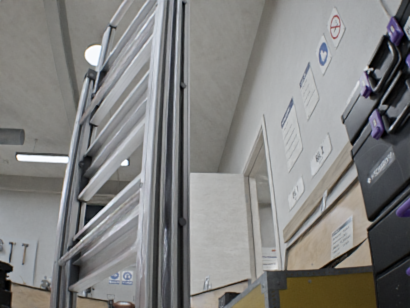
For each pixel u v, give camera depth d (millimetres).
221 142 5236
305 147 2322
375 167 628
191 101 4518
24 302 1848
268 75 3211
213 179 3956
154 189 467
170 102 561
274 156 2971
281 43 2849
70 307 743
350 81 1733
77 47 3733
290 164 2579
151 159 487
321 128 2084
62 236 816
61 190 5854
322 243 1295
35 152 5335
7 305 1423
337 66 1876
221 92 4396
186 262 436
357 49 1648
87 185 818
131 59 876
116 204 663
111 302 4729
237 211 3786
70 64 3913
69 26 3490
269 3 3182
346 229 1129
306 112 2312
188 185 491
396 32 523
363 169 672
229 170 4871
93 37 3637
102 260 674
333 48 1919
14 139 4278
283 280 774
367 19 1529
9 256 5090
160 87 554
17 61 3816
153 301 399
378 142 621
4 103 4387
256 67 3641
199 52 3872
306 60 2325
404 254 511
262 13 3428
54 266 779
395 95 566
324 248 1265
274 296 753
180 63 601
